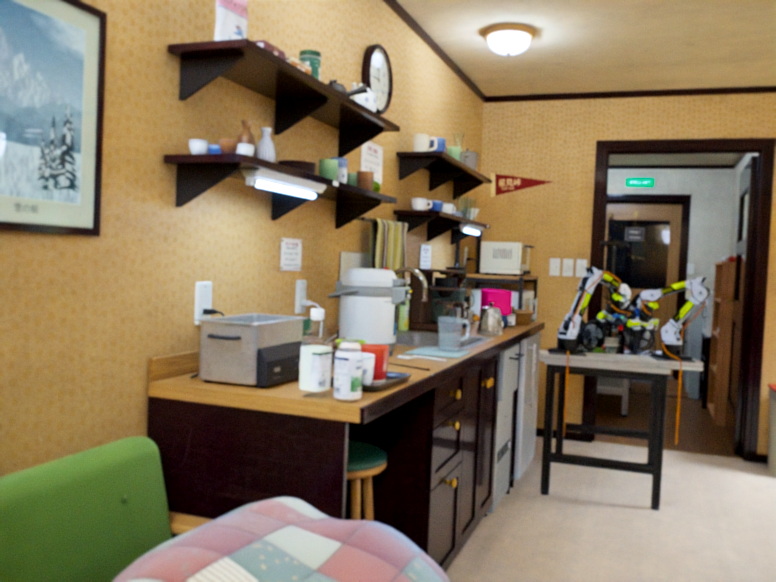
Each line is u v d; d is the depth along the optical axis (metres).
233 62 1.803
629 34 3.626
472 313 3.986
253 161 1.786
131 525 1.473
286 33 2.391
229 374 1.791
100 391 1.659
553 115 4.953
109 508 1.424
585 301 3.711
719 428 5.528
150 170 1.783
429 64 3.880
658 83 4.544
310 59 2.286
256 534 1.217
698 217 7.876
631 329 3.825
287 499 1.472
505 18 3.474
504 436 3.521
